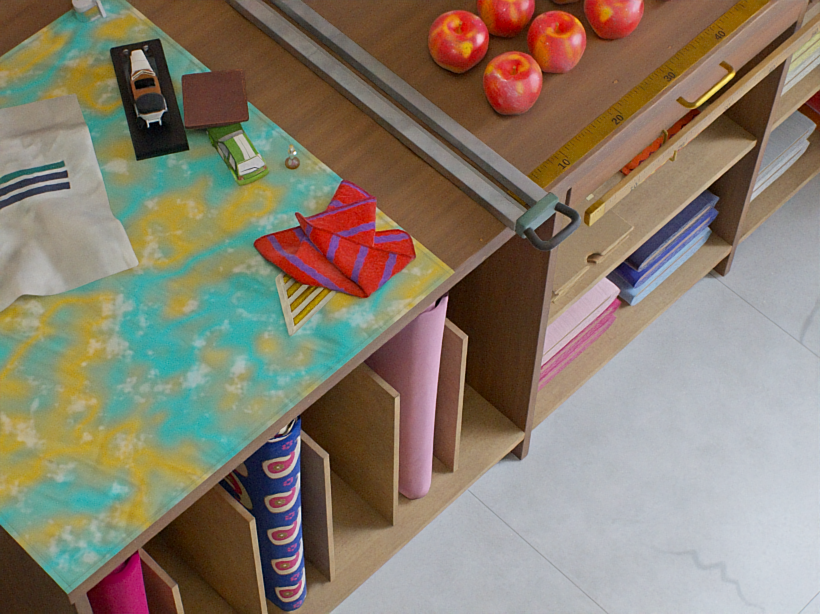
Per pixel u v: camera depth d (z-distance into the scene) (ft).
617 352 9.824
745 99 9.254
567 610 9.311
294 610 8.951
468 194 7.227
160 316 6.917
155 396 6.726
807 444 9.853
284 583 8.637
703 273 10.086
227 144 7.243
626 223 8.962
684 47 7.678
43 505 6.478
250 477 7.875
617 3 7.514
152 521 6.448
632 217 9.101
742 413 9.954
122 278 7.010
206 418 6.678
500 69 7.319
